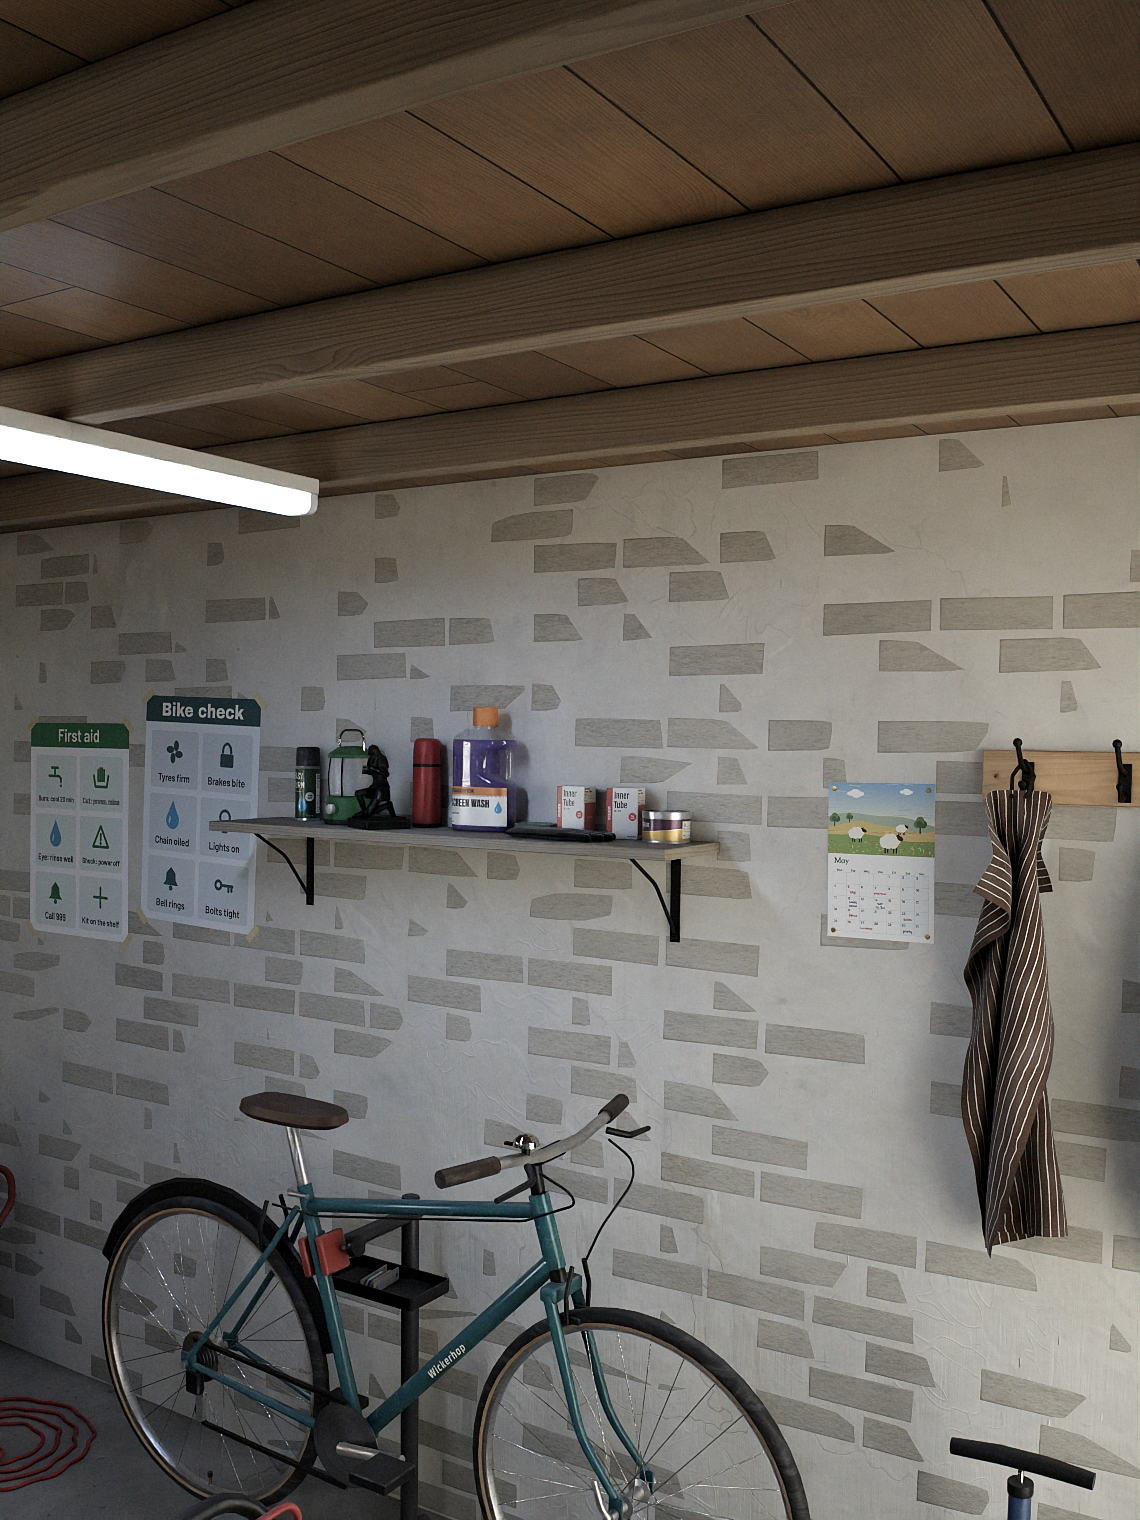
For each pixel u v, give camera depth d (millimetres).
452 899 3154
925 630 2577
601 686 2947
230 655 3523
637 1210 2902
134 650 3713
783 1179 2727
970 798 2534
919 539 2583
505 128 1285
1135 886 2381
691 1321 2835
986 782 2500
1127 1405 2381
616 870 2928
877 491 2626
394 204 1477
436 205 1479
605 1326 2438
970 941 2534
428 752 3104
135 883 3713
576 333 1611
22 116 1198
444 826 3158
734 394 2152
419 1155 3206
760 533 2753
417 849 3206
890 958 2614
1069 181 1307
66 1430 3524
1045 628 2462
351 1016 3312
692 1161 2834
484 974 3107
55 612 3888
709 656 2813
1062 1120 2445
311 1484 3302
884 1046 2620
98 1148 3800
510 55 941
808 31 1093
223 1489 2968
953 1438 2342
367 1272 3072
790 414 2103
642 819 2856
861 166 1358
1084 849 2427
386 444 2517
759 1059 2756
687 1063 2840
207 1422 2930
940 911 2563
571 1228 2988
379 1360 3273
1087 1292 2420
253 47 1049
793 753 2717
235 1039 3517
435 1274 3002
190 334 1935
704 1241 2819
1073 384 1882
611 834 2770
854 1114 2651
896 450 2606
